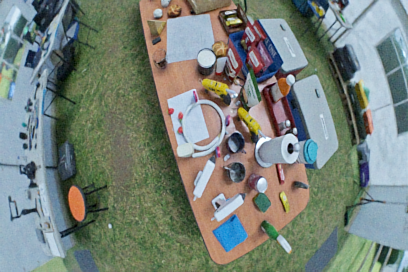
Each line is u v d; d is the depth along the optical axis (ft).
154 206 4.426
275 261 4.277
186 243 4.311
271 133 2.376
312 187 4.696
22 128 1.965
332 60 5.142
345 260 4.114
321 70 5.457
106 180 4.429
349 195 4.696
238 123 2.371
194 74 2.447
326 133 2.583
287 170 2.309
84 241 3.963
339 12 3.385
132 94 4.859
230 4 2.699
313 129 2.574
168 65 2.454
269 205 2.122
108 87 4.864
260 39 2.129
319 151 2.520
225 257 2.085
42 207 1.834
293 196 2.253
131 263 4.058
